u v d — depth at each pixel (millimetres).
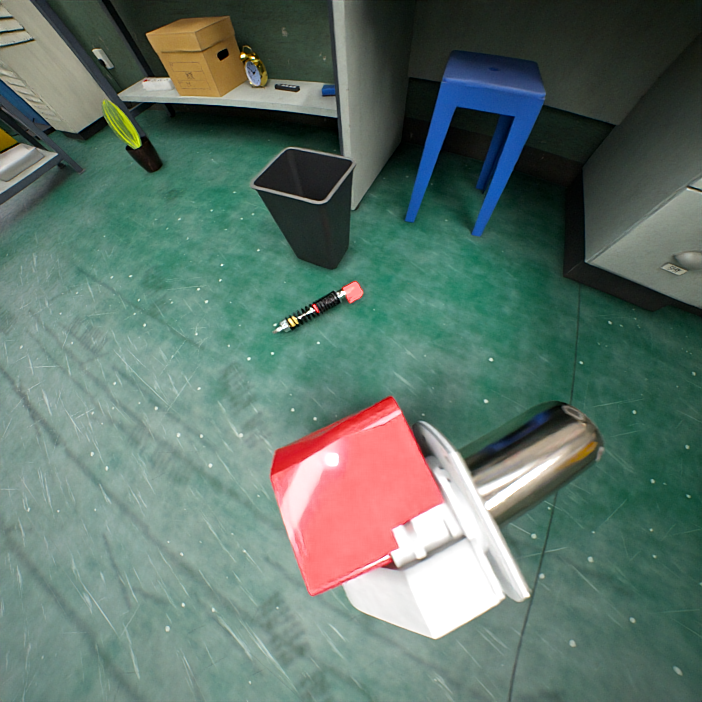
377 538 290
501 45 669
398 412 353
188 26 807
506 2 585
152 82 1071
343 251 837
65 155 1161
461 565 265
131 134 1018
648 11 510
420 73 835
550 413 372
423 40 739
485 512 268
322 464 328
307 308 725
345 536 292
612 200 635
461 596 251
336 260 806
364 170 875
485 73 519
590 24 556
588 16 547
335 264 818
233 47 910
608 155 717
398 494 310
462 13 640
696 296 572
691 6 489
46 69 1181
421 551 266
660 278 587
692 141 423
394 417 350
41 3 845
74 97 1312
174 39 797
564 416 356
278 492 315
